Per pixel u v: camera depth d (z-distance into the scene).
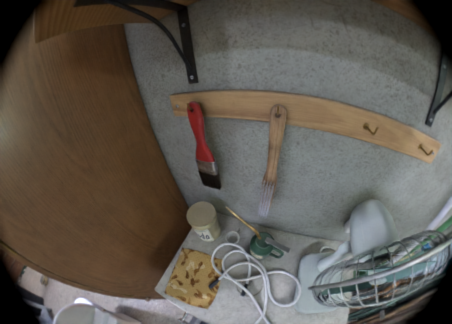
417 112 0.076
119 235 0.291
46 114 0.101
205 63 0.201
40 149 0.100
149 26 0.172
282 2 0.098
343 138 0.183
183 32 0.167
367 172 0.189
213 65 0.200
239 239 0.436
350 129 0.155
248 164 0.311
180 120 0.308
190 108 0.222
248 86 0.203
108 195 0.262
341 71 0.126
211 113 0.244
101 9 0.055
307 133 0.210
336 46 0.108
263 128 0.241
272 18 0.120
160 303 0.708
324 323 0.158
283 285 0.292
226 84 0.215
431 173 0.085
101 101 0.207
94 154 0.219
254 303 0.263
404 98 0.084
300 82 0.166
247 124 0.249
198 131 0.253
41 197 0.102
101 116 0.217
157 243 0.444
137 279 0.337
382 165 0.163
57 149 0.136
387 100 0.107
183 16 0.146
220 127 0.278
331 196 0.265
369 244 0.120
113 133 0.256
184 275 0.343
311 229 0.374
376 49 0.076
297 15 0.104
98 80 0.184
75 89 0.143
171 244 0.528
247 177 0.339
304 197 0.302
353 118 0.143
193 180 0.454
